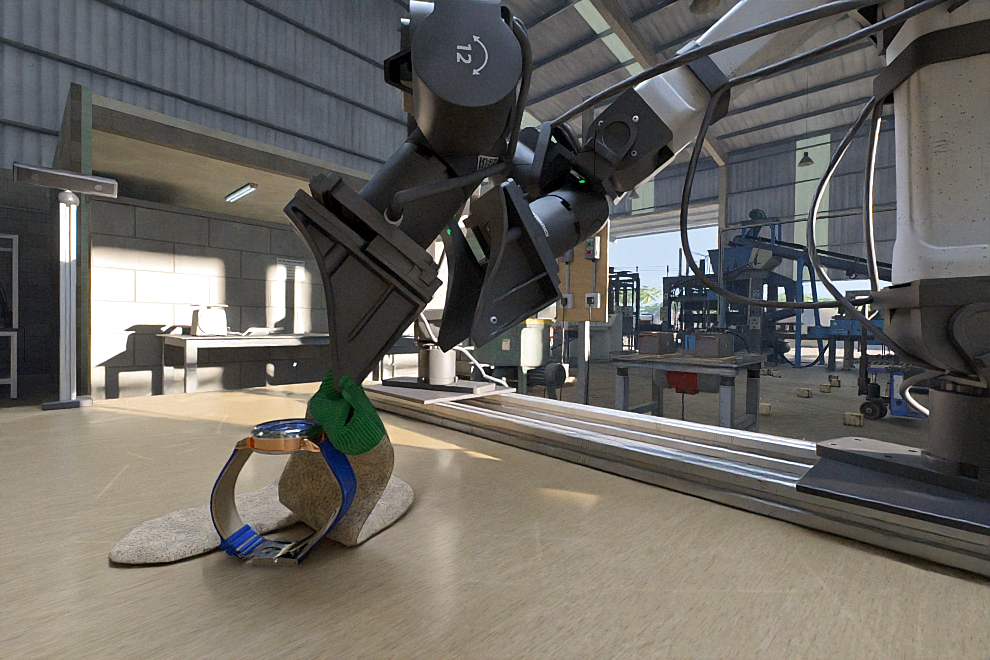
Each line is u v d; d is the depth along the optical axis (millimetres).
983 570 268
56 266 5839
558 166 442
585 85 14848
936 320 309
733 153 17920
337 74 10775
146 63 8083
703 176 18830
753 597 245
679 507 366
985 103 305
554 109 16337
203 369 3054
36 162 7097
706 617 228
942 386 335
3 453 484
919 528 288
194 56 8616
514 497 382
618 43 12792
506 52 231
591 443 463
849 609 236
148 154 5690
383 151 11718
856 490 310
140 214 2788
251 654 198
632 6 11472
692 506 369
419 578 259
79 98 4297
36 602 232
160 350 2877
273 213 8714
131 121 4585
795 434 3773
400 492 356
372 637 210
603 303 2532
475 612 229
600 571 269
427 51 224
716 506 369
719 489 375
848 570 274
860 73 13021
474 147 264
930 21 310
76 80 7435
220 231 3112
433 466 462
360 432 259
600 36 12424
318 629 215
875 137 371
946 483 317
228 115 9062
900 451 375
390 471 299
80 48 7442
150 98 8157
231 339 2591
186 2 8505
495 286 343
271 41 9635
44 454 483
